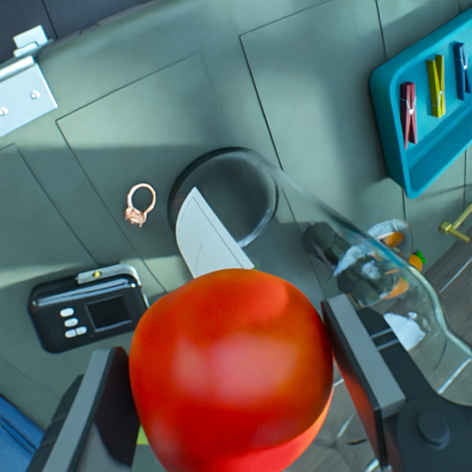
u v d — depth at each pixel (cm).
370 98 34.9
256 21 26.3
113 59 21.5
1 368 21.5
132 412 7.1
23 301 21.2
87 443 5.3
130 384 7.5
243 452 5.6
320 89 31.0
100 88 21.5
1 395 22.0
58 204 21.5
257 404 5.9
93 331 22.0
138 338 7.3
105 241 24.1
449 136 42.7
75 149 21.3
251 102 27.9
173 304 7.6
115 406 6.5
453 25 36.2
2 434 22.0
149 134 24.0
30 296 20.3
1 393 21.9
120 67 21.9
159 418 5.8
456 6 39.2
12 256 20.2
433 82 38.3
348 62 31.9
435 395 5.5
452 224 53.5
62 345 20.9
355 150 35.4
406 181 35.3
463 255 60.4
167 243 26.8
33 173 20.1
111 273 23.3
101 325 22.4
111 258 24.6
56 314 20.4
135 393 6.5
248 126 28.3
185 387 5.9
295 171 31.9
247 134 28.4
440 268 59.7
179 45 23.7
